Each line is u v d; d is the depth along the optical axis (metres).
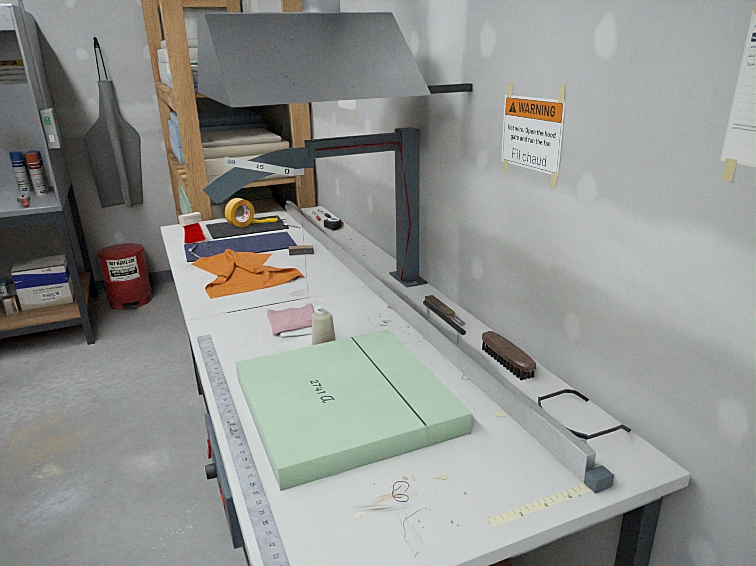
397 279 1.962
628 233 1.122
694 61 0.931
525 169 1.383
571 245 1.279
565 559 1.513
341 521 0.972
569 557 1.495
